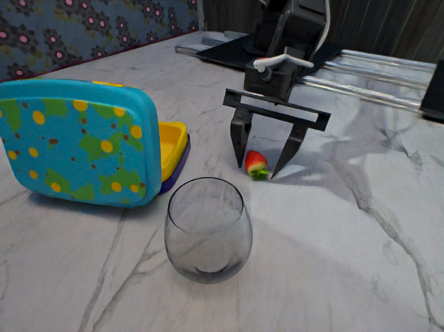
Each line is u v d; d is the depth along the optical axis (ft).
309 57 1.044
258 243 0.951
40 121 0.897
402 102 1.707
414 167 1.266
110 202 0.985
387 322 0.737
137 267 0.888
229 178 1.236
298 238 0.964
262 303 0.786
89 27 2.608
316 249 0.926
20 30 2.196
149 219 1.051
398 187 1.161
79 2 2.449
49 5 2.320
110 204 1.013
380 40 6.080
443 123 1.585
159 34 3.336
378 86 2.050
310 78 2.047
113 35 2.873
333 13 6.428
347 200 1.107
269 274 0.857
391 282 0.827
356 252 0.913
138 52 2.978
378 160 1.316
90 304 0.796
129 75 2.385
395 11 5.614
